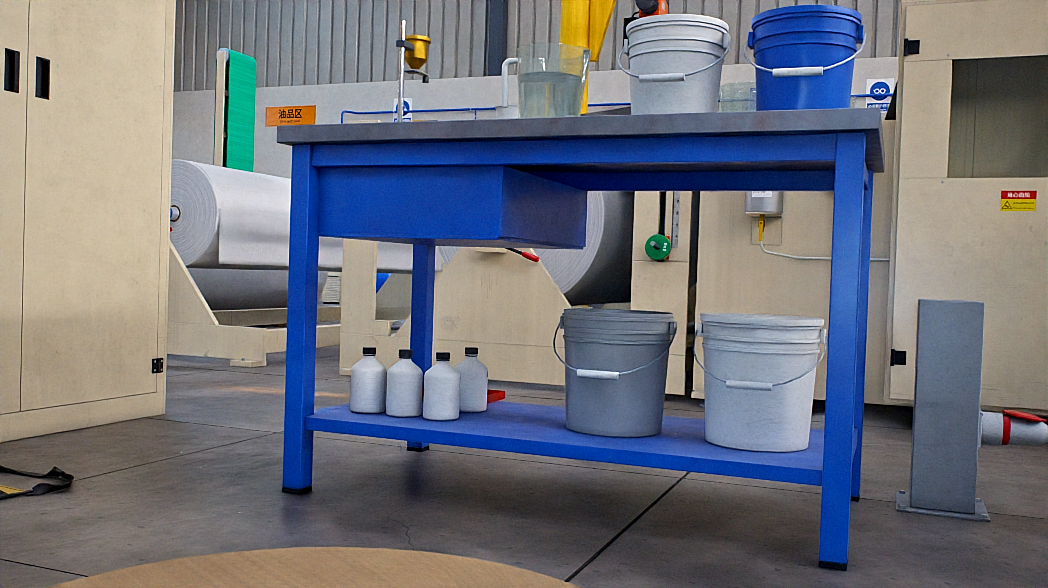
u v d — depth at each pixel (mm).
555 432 2093
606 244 4539
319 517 1994
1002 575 1751
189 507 2039
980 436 2205
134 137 3089
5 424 2682
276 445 2771
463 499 2195
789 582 1669
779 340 1914
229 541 1800
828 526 1756
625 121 1866
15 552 1688
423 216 2106
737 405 1949
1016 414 2188
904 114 3411
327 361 5264
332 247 6317
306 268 2174
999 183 3300
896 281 3426
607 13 8340
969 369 2188
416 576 656
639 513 2120
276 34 14393
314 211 2194
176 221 5359
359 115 13675
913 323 3407
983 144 3583
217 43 14809
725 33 1927
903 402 3434
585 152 1934
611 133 1877
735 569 1734
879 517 2157
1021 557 1873
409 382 2229
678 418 2364
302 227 2175
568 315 2102
